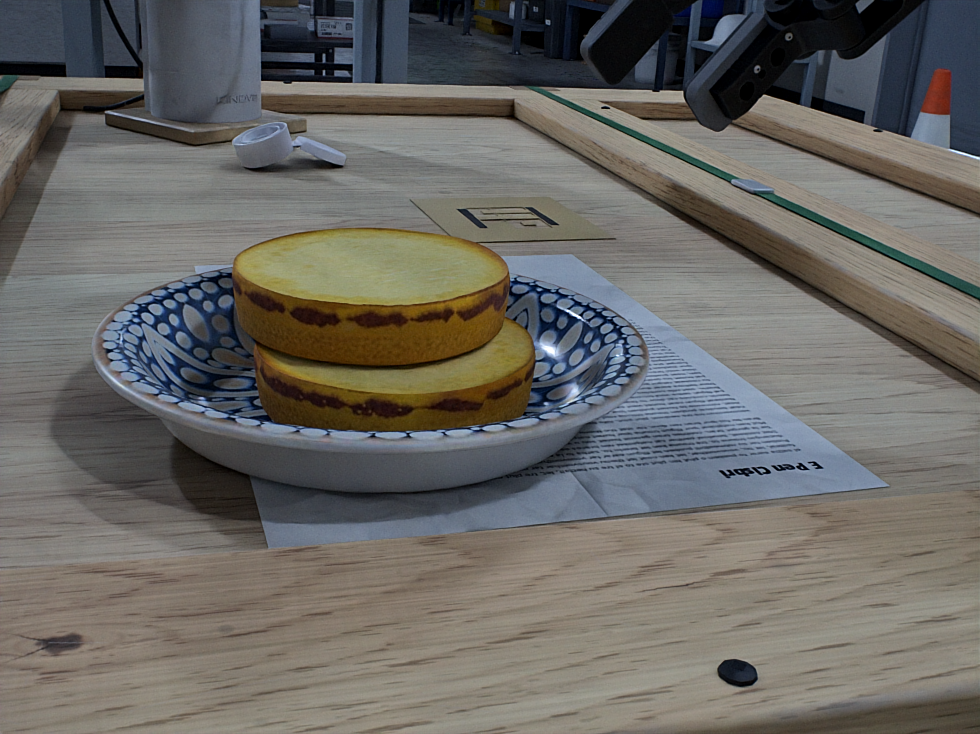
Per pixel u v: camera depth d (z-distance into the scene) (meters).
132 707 0.228
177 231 0.649
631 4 0.431
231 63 0.920
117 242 0.620
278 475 0.353
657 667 0.251
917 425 0.440
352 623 0.260
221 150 0.885
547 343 0.461
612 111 1.076
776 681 0.248
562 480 0.377
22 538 0.323
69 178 0.763
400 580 0.278
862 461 0.405
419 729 0.227
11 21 4.168
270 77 4.685
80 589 0.266
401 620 0.262
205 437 0.356
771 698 0.242
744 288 0.605
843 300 0.583
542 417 0.348
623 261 0.642
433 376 0.382
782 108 1.171
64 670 0.237
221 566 0.280
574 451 0.399
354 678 0.241
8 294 0.527
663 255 0.660
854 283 0.573
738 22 5.679
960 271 0.589
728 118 0.398
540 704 0.236
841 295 0.585
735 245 0.692
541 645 0.256
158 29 0.909
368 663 0.246
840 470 0.396
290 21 5.006
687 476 0.385
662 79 6.120
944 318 0.510
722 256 0.665
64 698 0.229
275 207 0.717
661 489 0.375
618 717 0.234
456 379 0.381
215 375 0.431
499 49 8.042
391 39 2.581
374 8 2.947
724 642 0.261
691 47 5.901
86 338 0.478
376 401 0.364
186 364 0.428
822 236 0.645
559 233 0.692
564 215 0.738
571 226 0.710
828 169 0.958
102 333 0.396
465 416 0.374
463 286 0.400
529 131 1.056
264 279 0.396
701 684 0.246
